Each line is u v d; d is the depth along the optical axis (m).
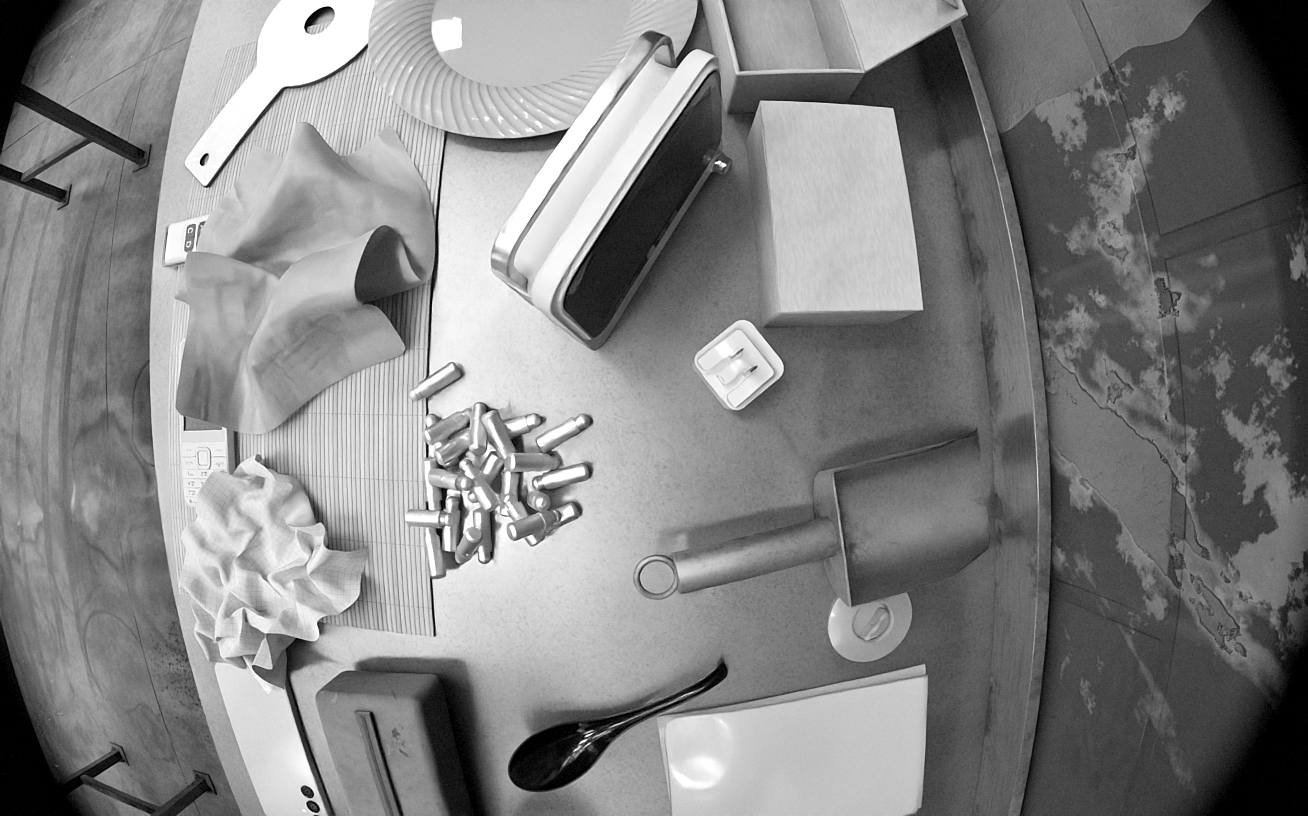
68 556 1.216
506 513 0.395
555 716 0.403
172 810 0.998
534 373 0.411
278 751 0.392
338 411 0.407
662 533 0.407
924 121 0.418
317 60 0.412
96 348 1.237
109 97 1.266
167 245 0.397
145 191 1.252
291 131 0.415
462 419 0.397
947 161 0.416
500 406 0.410
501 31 0.417
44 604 1.209
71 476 1.224
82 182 1.256
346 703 0.342
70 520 1.220
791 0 0.418
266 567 0.402
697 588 0.354
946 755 0.400
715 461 0.409
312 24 0.422
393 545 0.404
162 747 1.196
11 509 1.219
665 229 0.379
